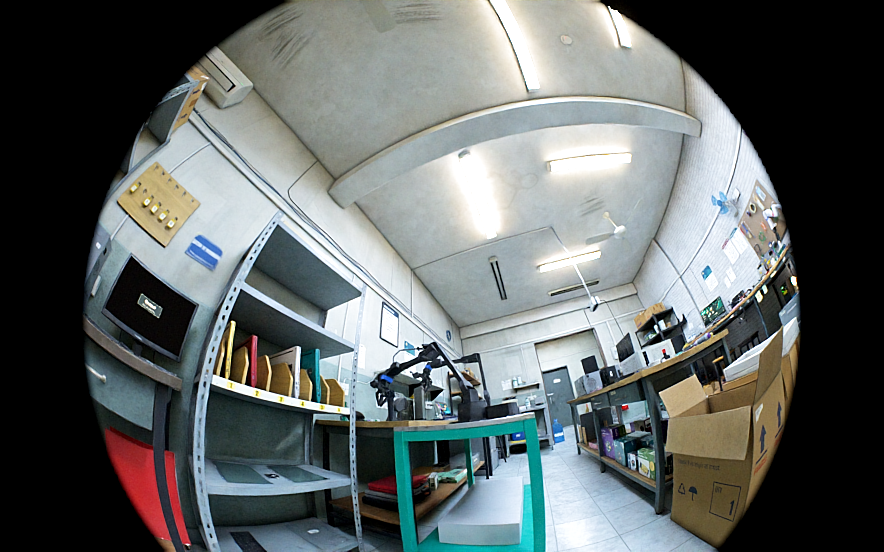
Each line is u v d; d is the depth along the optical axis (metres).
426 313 3.324
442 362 1.435
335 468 1.060
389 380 1.142
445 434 0.604
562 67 0.672
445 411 2.386
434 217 2.361
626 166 1.462
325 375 1.266
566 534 0.571
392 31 0.463
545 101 0.958
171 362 0.371
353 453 0.819
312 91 0.823
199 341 0.534
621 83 0.553
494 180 1.932
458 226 2.507
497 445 3.680
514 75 0.873
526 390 3.935
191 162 0.341
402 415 1.217
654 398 0.606
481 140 1.319
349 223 1.888
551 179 1.862
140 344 0.200
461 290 3.760
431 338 3.258
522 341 4.401
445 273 3.317
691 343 1.412
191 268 0.506
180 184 0.329
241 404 0.674
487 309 4.428
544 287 3.811
